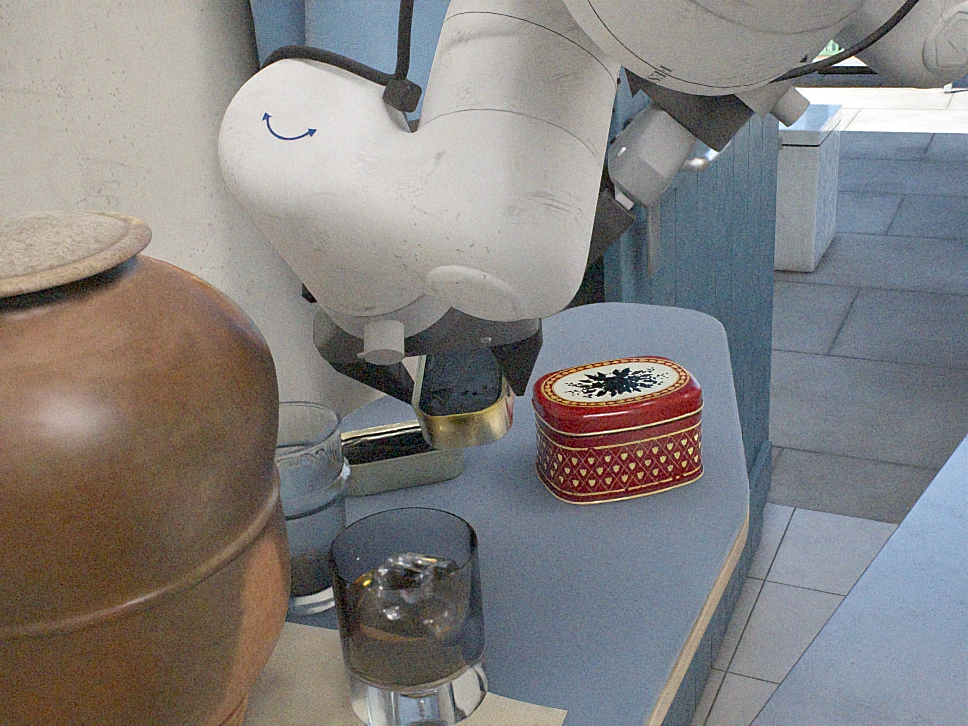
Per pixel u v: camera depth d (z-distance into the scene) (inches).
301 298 36.72
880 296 141.88
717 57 10.89
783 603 84.47
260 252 34.47
